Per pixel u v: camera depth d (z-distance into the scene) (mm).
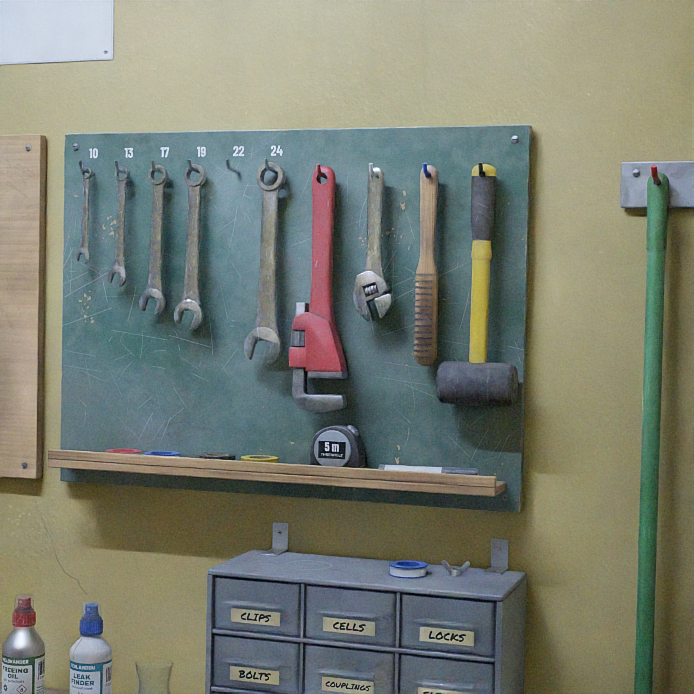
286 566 1846
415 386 1875
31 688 1967
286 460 1937
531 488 1851
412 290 1873
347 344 1904
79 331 2035
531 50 1834
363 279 1856
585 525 1829
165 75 2004
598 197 1812
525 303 1826
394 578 1782
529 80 1836
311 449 1875
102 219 2018
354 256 1897
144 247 1998
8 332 2073
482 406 1846
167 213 1985
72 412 2042
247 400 1953
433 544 1896
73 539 2073
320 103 1930
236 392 1958
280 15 1945
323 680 1769
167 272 1987
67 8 2049
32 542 2095
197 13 1985
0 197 2071
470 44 1860
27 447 2068
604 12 1803
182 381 1985
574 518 1833
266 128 1957
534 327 1843
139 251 2000
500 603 1693
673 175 1769
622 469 1812
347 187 1898
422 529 1900
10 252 2068
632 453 1807
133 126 2022
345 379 1906
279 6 1945
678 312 1784
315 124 1933
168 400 1992
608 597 1822
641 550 1765
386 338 1886
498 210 1832
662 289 1754
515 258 1827
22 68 2078
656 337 1753
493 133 1831
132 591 2044
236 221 1951
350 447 1855
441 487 1795
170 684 2028
